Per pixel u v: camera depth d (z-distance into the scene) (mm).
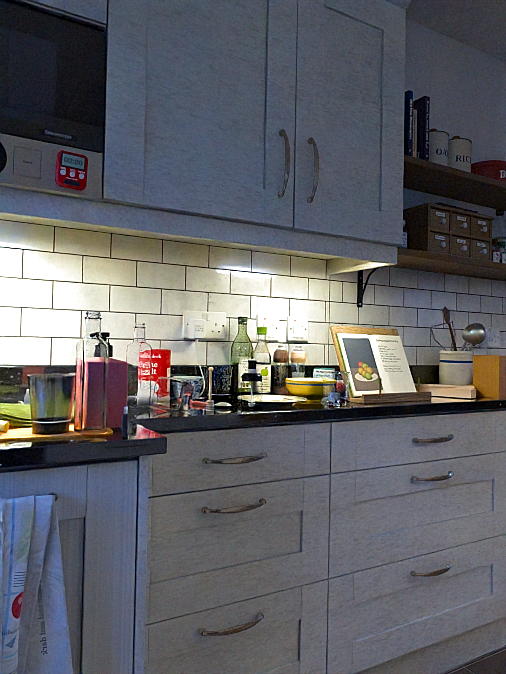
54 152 1107
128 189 1185
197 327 1605
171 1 1245
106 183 1161
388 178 1579
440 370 2118
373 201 1559
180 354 1624
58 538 843
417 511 1645
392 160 1587
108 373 1006
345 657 1491
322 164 1465
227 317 1707
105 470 917
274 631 1383
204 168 1287
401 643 1599
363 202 1539
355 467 1512
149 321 1575
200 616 1269
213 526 1296
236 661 1326
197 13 1279
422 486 1646
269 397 1595
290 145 1403
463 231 2011
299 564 1414
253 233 1371
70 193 1123
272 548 1380
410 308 2114
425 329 2156
